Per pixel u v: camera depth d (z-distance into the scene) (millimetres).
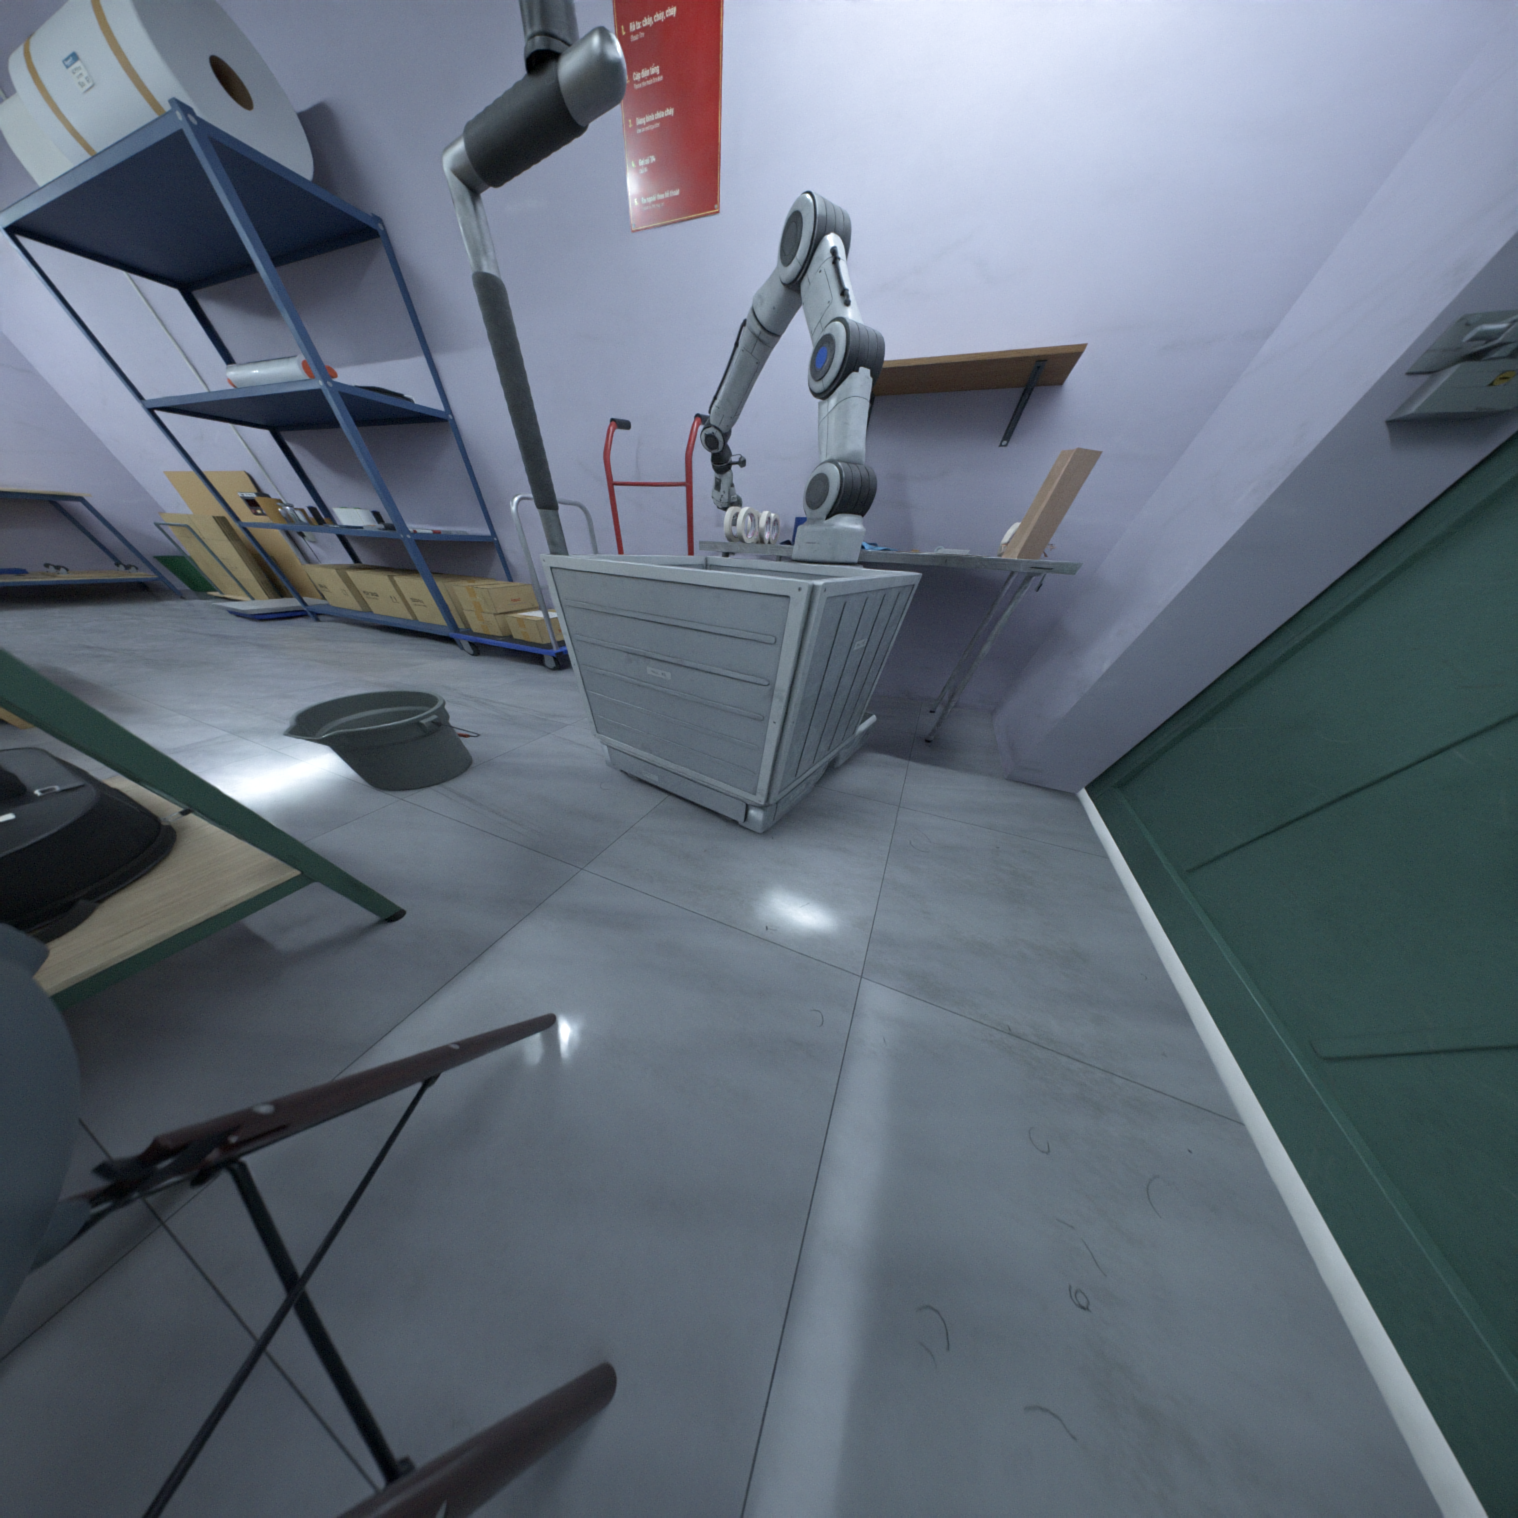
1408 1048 404
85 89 1079
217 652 1899
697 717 705
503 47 981
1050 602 1342
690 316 1190
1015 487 1179
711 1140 445
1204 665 828
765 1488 283
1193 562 763
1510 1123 340
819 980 615
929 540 1351
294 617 2637
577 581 650
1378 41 648
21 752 542
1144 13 697
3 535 2645
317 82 1148
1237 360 895
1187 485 920
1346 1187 398
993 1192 420
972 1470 292
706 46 876
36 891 405
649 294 1191
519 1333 332
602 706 867
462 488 1925
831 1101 481
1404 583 600
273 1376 310
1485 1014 374
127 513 3001
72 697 319
